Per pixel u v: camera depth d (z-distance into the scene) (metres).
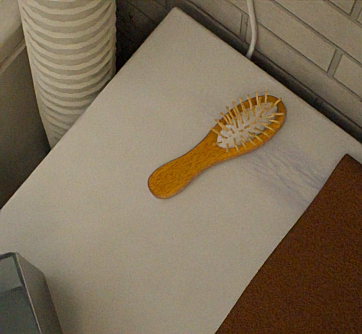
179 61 1.023
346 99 0.983
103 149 1.000
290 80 1.053
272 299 0.933
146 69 1.021
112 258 0.970
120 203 0.984
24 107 1.232
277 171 0.989
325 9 0.837
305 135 0.998
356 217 0.949
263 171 0.989
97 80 1.035
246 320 0.928
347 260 0.942
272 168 0.990
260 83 1.014
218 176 0.989
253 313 0.930
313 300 0.933
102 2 0.896
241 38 1.049
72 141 1.003
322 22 0.864
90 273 0.967
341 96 0.985
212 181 0.988
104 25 0.945
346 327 0.927
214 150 0.983
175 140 1.000
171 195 0.975
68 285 0.964
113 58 1.047
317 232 0.948
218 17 1.044
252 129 0.980
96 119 1.008
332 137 0.997
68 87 1.030
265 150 0.995
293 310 0.930
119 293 0.961
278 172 0.989
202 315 0.953
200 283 0.961
